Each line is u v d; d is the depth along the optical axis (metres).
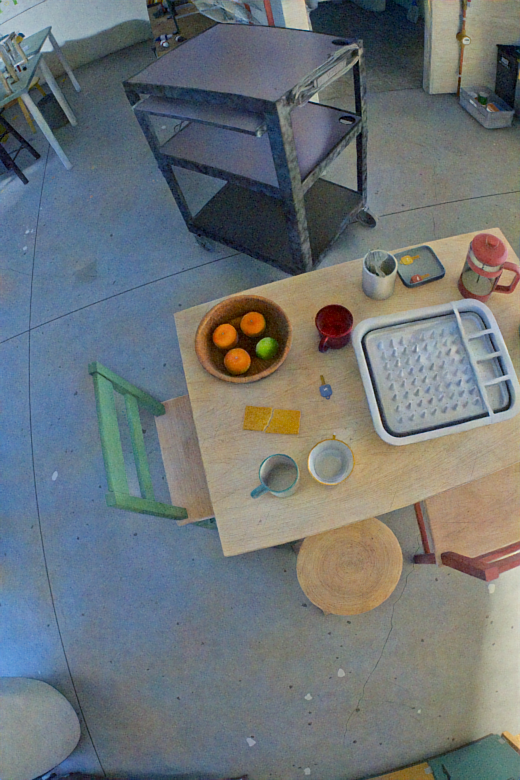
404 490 0.946
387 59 2.758
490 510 1.141
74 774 1.270
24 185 2.863
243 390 1.102
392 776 1.092
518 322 1.034
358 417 1.027
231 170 1.506
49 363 2.159
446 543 1.135
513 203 2.041
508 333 1.029
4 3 2.535
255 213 2.020
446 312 1.017
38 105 2.925
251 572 1.630
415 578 1.507
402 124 2.399
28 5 2.698
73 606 1.680
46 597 1.711
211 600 1.612
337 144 1.464
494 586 1.422
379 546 1.176
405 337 1.035
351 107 2.533
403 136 2.351
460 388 0.963
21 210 2.734
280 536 0.959
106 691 1.510
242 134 1.584
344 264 1.186
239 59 1.208
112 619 1.636
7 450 2.021
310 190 2.021
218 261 2.191
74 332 2.198
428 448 0.969
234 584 1.623
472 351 0.989
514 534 1.097
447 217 2.068
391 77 2.635
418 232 2.060
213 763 1.323
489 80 2.362
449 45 2.087
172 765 1.335
